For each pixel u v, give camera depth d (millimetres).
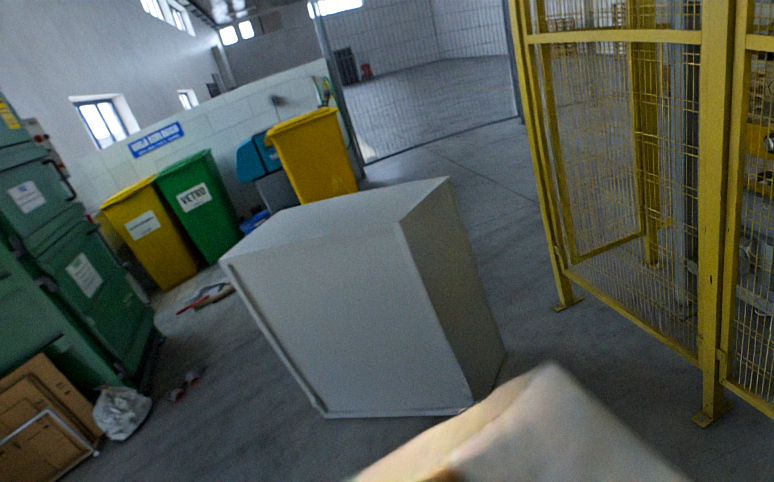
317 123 2079
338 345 1237
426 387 1421
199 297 2111
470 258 1401
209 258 2447
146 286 2306
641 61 1514
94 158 1527
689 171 1541
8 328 747
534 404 366
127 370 1324
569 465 332
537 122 1359
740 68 759
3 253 638
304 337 1190
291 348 1213
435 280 1177
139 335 1467
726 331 1256
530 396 386
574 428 349
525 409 363
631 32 873
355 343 1242
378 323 1201
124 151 1702
